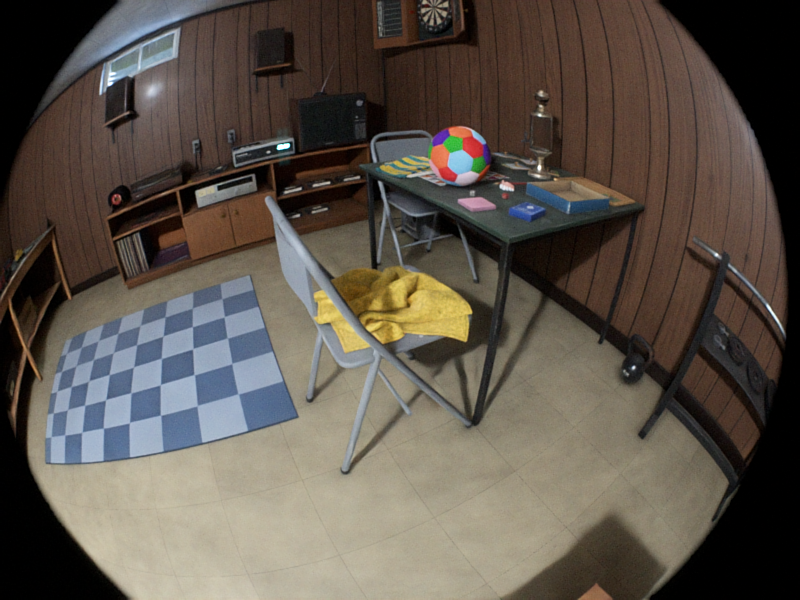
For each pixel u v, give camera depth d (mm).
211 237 2219
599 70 979
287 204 2828
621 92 938
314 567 712
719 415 748
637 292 1240
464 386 1323
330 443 1121
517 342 1516
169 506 800
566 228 839
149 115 1847
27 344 1088
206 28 1658
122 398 1191
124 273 2015
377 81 2628
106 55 1125
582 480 885
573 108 1233
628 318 1318
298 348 1542
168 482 889
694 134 671
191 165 2280
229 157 2415
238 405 1244
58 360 1329
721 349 637
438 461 1046
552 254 1703
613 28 740
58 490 526
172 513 778
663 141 855
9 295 764
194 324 1692
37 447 644
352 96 2209
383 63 2537
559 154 1435
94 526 521
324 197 2952
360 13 2175
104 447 920
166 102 1876
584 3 771
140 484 838
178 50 1650
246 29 1853
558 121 1353
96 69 1174
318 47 2236
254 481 966
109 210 2022
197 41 1696
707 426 815
